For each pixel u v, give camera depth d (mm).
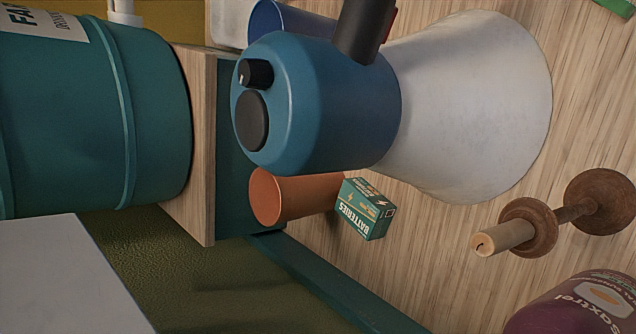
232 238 726
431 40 351
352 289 592
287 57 260
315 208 562
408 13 472
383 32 282
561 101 371
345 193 553
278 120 270
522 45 368
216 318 519
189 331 490
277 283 614
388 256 561
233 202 638
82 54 492
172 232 714
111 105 502
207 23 814
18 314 257
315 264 643
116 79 507
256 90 283
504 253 436
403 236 535
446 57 340
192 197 627
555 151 382
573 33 355
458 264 480
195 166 600
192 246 679
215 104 557
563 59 364
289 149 273
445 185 406
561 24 361
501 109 358
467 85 341
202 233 623
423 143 340
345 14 273
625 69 333
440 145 348
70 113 477
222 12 754
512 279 434
